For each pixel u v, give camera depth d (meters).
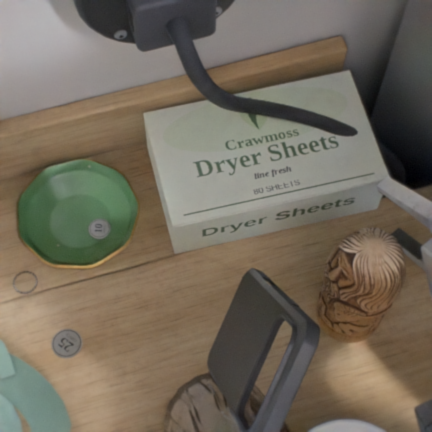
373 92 0.906
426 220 0.643
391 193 0.667
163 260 0.782
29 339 0.752
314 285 0.773
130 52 0.730
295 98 0.781
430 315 0.763
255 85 0.796
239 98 0.690
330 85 0.786
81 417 0.726
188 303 0.766
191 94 0.778
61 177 0.800
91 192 0.802
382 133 0.853
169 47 0.740
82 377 0.739
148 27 0.614
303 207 0.761
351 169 0.753
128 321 0.759
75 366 0.743
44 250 0.772
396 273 0.645
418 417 0.579
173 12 0.608
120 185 0.795
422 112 0.780
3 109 0.748
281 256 0.784
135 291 0.770
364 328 0.714
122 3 0.624
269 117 0.773
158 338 0.753
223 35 0.747
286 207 0.750
